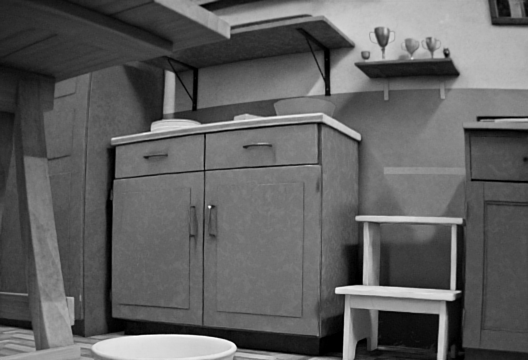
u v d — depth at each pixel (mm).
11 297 1087
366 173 2308
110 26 751
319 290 2029
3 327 2693
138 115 2621
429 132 2155
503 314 1704
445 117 2114
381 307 1907
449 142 2120
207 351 1230
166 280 2336
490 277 1716
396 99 2206
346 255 2232
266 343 2208
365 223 2097
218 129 2151
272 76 2470
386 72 2140
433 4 2063
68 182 2398
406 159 2217
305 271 2038
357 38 2253
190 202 2250
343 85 2312
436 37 2082
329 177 2047
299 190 2018
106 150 2463
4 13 637
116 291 2478
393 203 2264
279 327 2108
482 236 1711
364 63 2065
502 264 1692
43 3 636
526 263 1652
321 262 2027
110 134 2473
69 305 1009
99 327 2522
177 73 2720
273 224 2080
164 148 2292
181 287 2302
